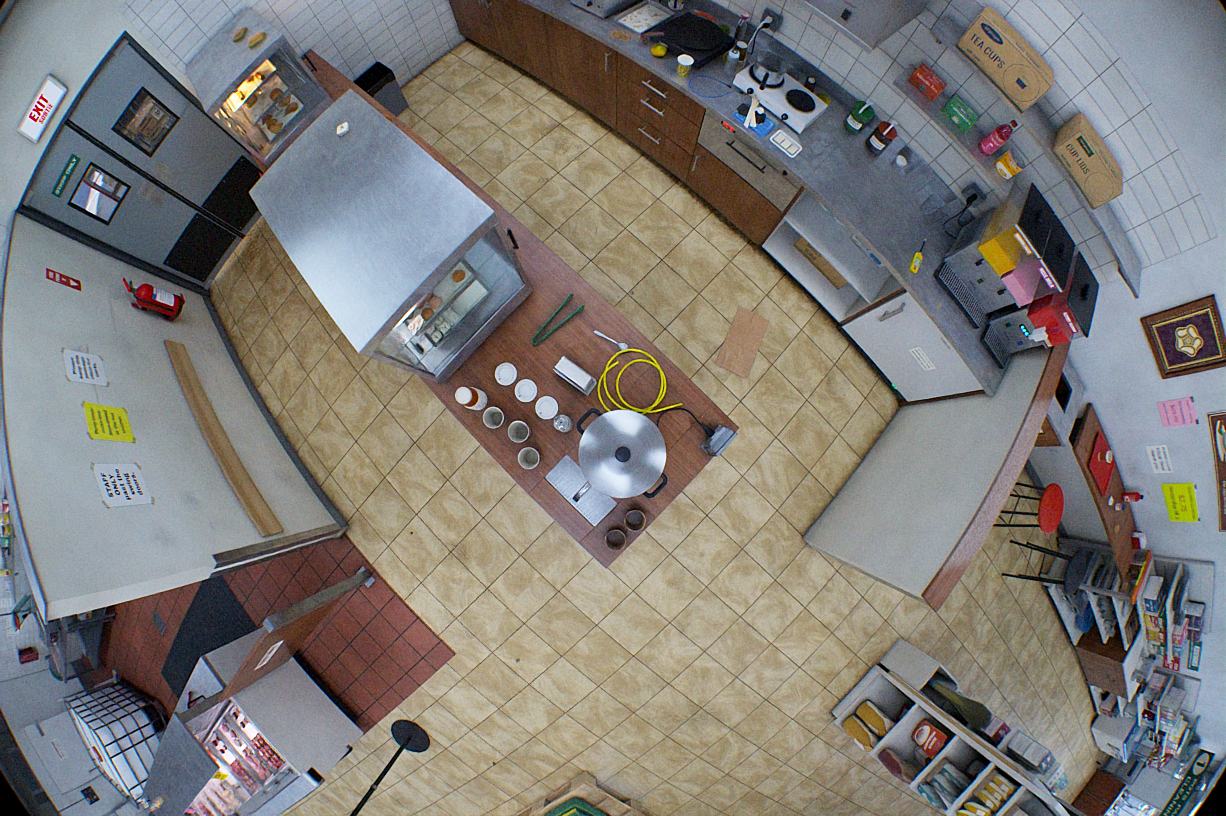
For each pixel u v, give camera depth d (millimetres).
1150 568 1284
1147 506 1311
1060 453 2029
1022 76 803
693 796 2231
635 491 1186
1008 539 2427
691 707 2328
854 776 2217
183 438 1548
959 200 1670
